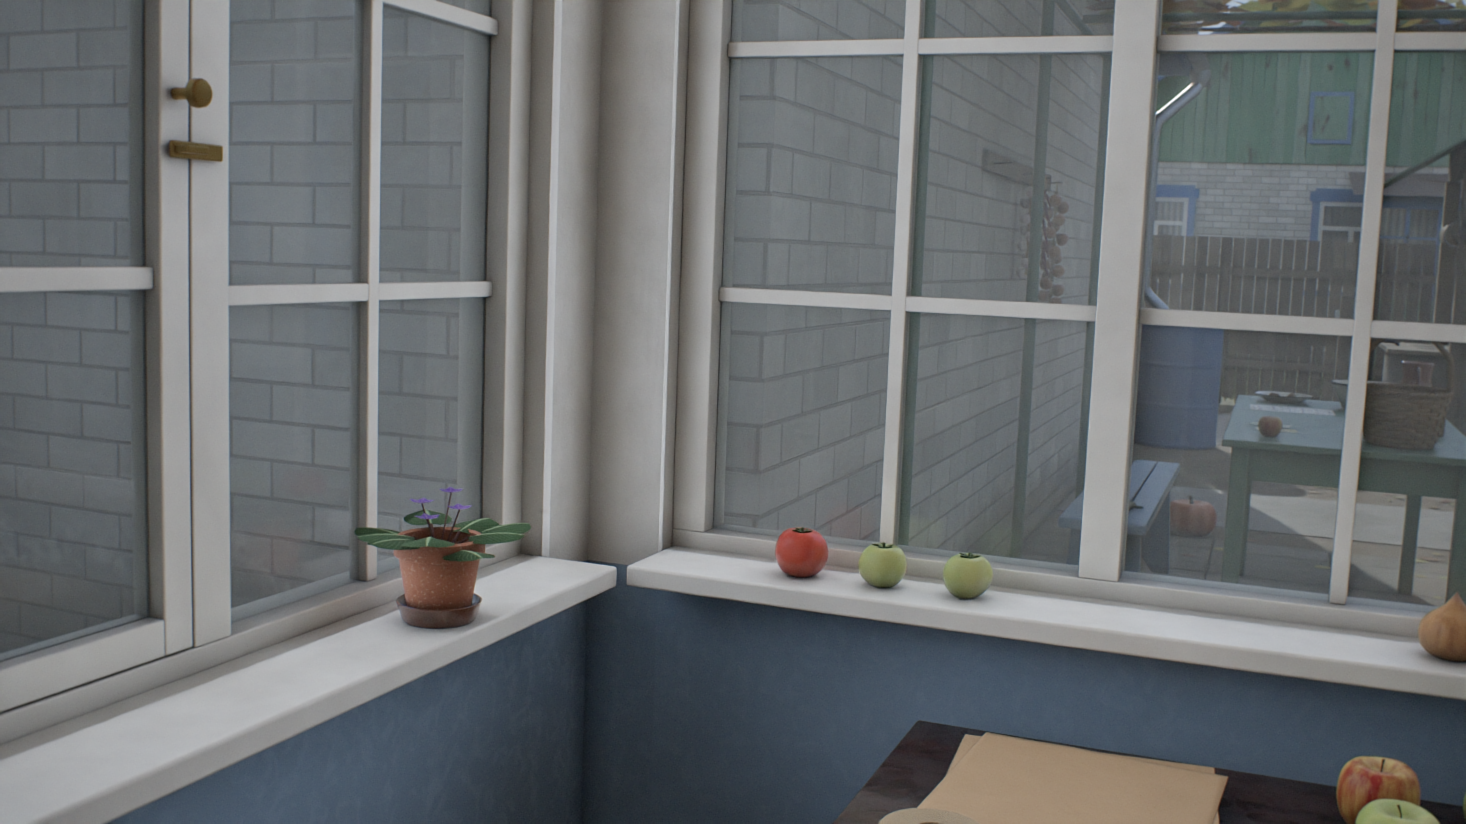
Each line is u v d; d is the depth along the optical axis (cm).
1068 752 134.4
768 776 168.5
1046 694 154.5
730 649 168.9
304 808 125.8
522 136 159.9
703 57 167.1
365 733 133.8
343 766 130.9
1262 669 136.3
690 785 172.8
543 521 165.6
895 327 163.1
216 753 101.0
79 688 105.2
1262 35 144.8
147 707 107.5
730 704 169.6
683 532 174.1
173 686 112.8
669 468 172.6
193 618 116.3
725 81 168.2
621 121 167.8
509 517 163.9
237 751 103.1
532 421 164.9
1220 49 146.6
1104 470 153.6
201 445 115.5
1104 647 142.1
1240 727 146.8
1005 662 156.0
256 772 119.3
